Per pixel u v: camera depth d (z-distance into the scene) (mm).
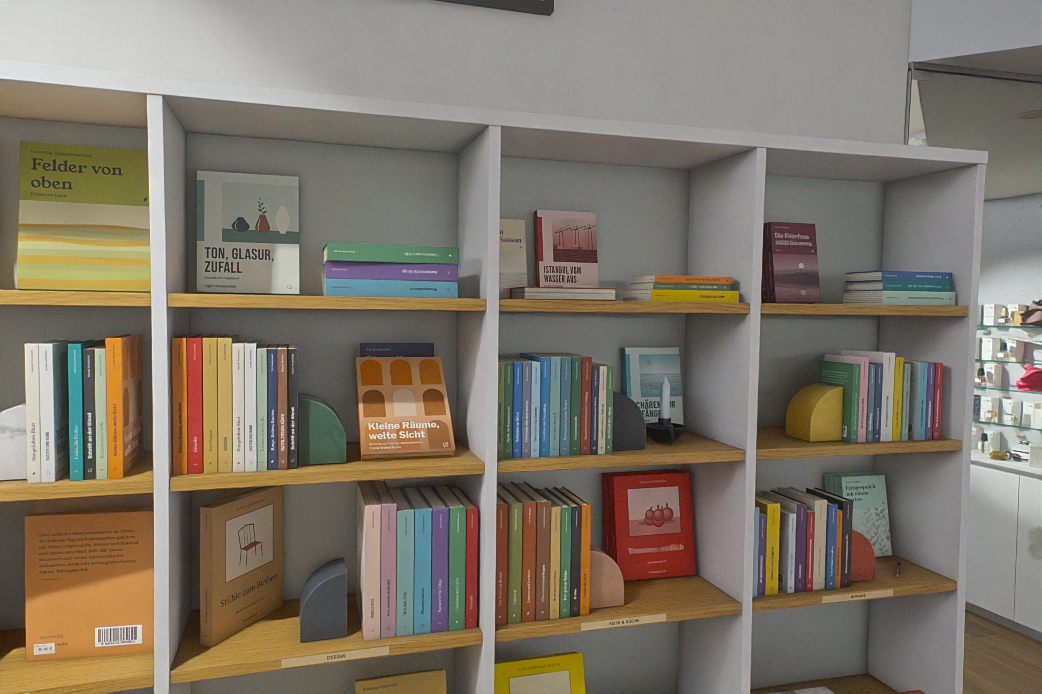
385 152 1694
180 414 1364
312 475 1413
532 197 1800
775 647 2074
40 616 1399
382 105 1402
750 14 1954
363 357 1648
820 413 1792
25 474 1322
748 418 1675
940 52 2064
